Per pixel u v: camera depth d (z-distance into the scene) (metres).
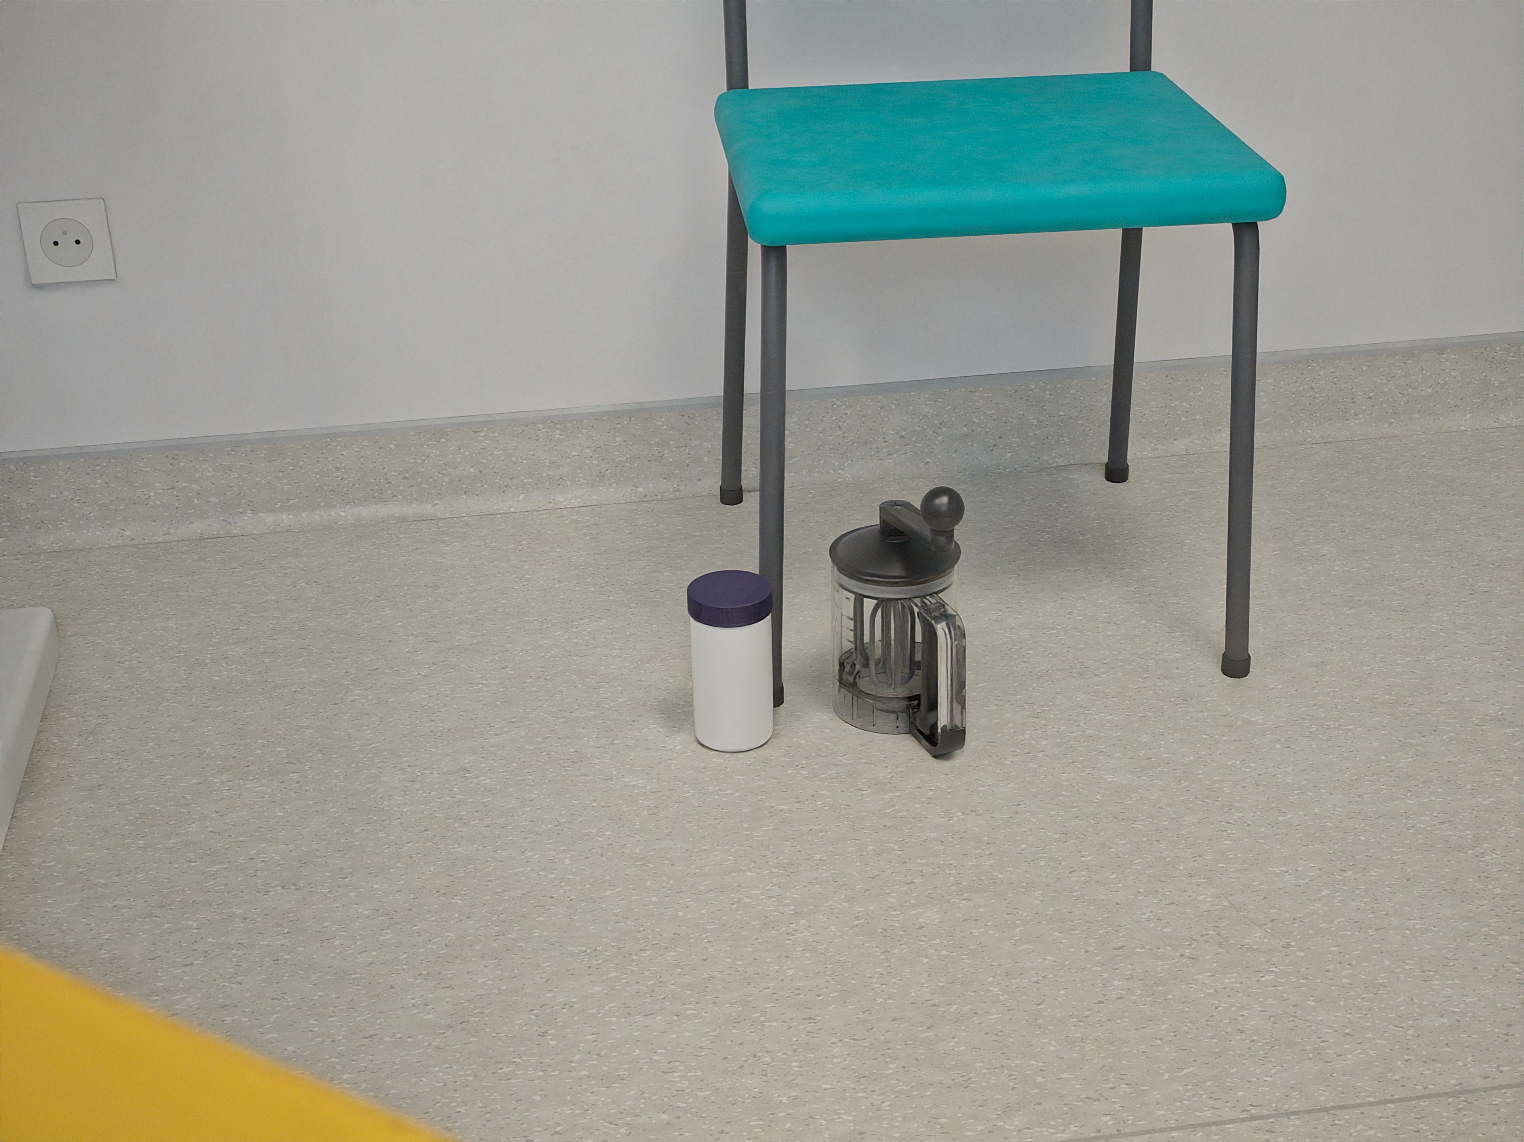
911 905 1.611
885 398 2.321
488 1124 1.398
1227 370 2.374
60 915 1.626
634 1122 1.396
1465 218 2.344
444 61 2.091
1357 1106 1.395
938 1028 1.477
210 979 1.548
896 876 1.646
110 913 1.626
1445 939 1.558
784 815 1.729
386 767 1.812
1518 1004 1.488
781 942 1.572
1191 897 1.612
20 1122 0.102
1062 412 2.364
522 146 2.140
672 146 2.165
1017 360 2.331
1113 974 1.528
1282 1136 1.370
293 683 1.952
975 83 2.028
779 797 1.754
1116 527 2.220
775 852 1.680
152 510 2.241
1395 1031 1.464
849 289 2.263
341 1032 1.488
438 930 1.596
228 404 2.208
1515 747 1.801
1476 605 2.040
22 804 1.773
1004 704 1.886
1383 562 2.130
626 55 2.118
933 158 1.785
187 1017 1.508
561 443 2.283
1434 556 2.139
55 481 2.211
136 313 2.151
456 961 1.560
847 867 1.659
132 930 1.606
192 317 2.162
